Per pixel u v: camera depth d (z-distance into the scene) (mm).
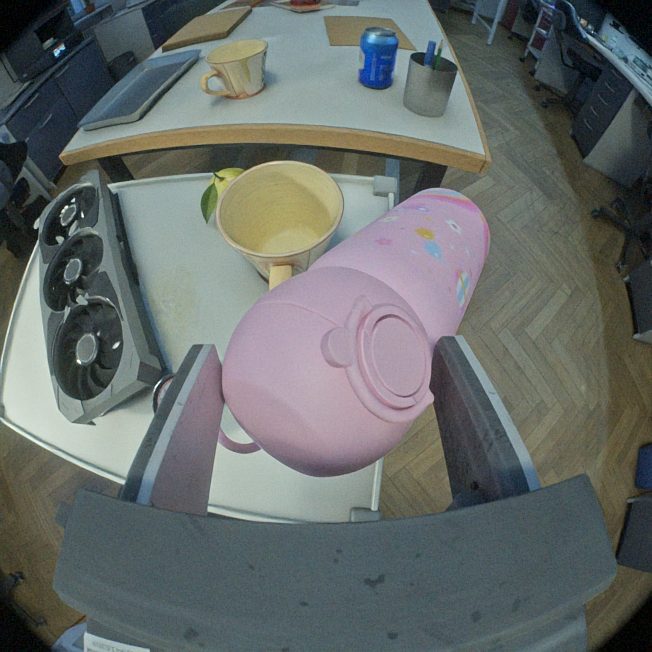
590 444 1049
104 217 298
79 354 254
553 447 1062
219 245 365
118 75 1819
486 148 424
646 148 1125
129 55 1704
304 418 79
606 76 987
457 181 1471
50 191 1575
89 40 1113
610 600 695
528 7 1737
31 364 319
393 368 81
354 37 558
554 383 1147
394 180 381
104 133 466
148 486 53
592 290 1285
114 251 298
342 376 79
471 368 83
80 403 235
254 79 429
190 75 517
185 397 77
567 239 1379
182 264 358
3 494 934
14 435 1059
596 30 1245
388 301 95
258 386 82
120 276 289
